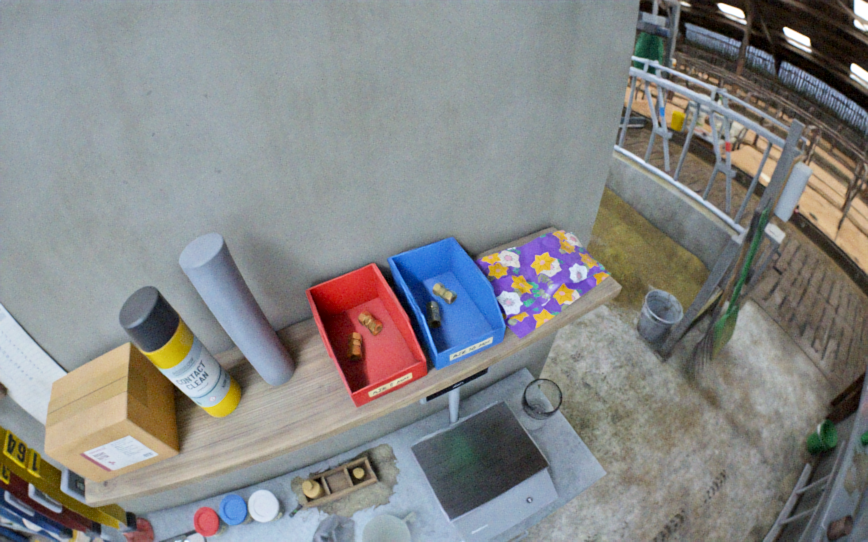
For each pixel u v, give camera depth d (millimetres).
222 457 365
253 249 418
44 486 297
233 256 408
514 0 350
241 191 363
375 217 483
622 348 2142
